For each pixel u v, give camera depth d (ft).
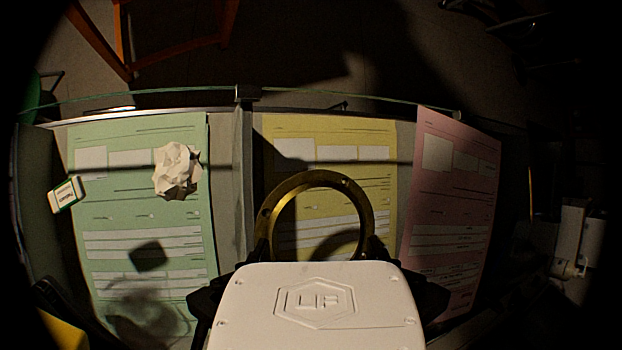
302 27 3.683
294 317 0.359
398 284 0.434
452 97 4.835
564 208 2.595
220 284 0.549
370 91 4.140
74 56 2.464
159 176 0.608
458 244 1.144
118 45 2.414
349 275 0.468
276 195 0.820
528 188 1.411
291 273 0.482
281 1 3.532
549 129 7.167
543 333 1.273
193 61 3.195
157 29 2.942
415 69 4.455
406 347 0.289
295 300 0.400
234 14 2.371
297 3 3.621
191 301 0.491
